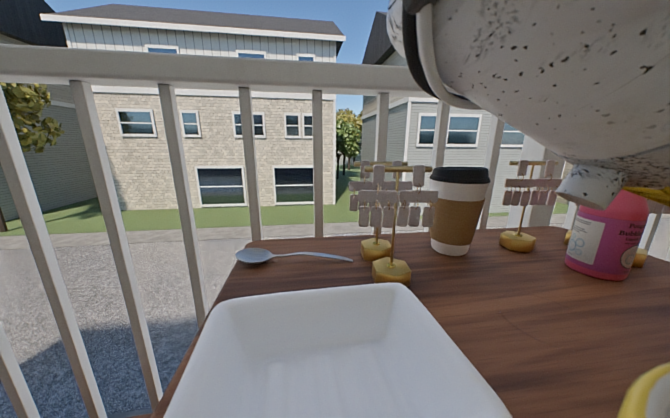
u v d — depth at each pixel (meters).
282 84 0.343
